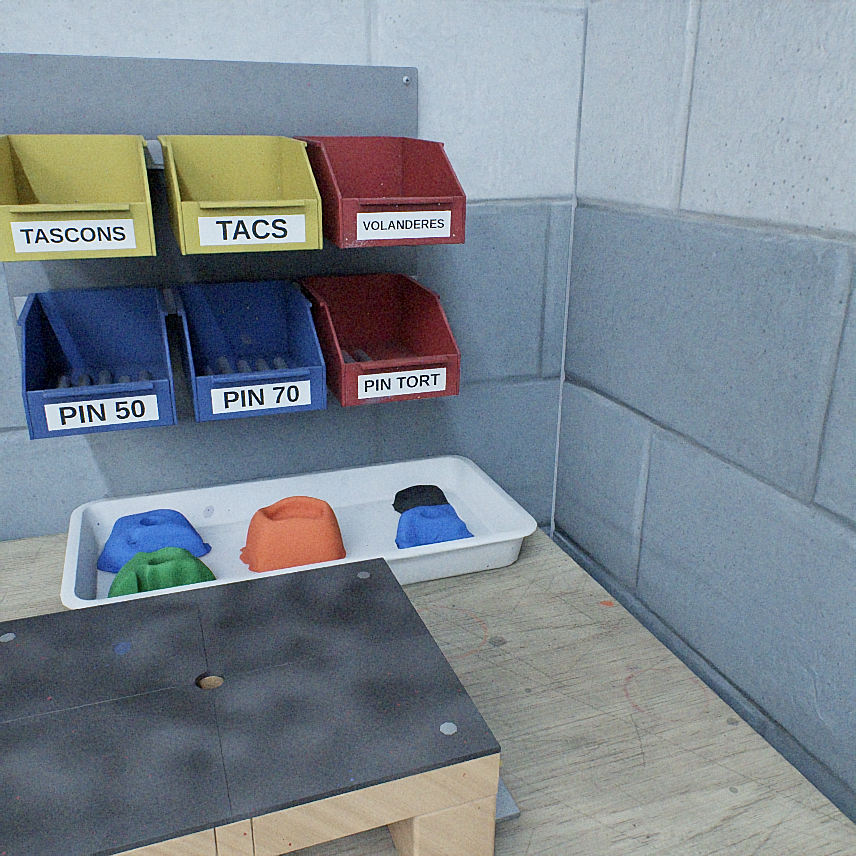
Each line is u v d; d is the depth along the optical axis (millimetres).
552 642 617
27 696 426
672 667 589
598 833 448
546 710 544
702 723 533
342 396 661
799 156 581
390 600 516
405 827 409
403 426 900
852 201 542
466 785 394
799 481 616
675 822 455
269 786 368
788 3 575
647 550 822
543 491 996
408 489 831
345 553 735
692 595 759
